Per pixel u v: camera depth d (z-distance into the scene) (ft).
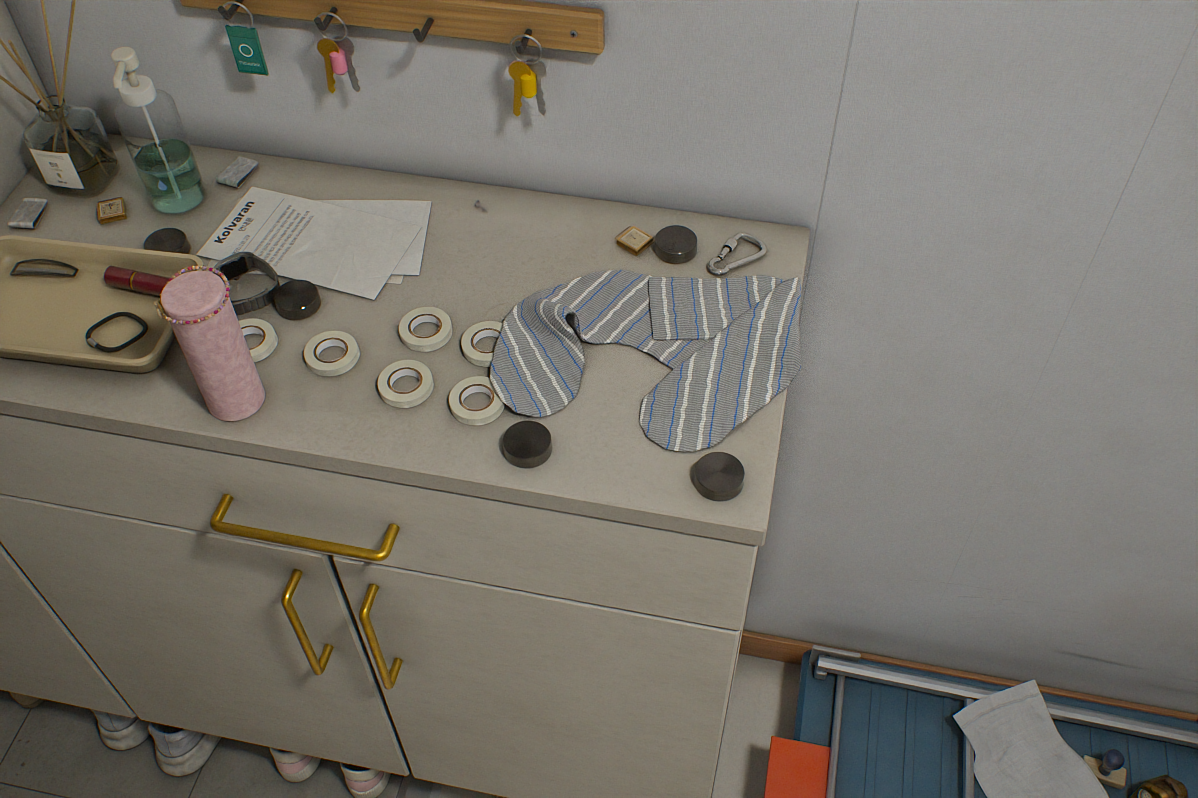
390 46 3.472
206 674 4.589
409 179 3.828
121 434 3.276
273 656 4.296
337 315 3.435
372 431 3.155
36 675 5.042
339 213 3.708
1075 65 3.045
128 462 3.386
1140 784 5.027
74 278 3.539
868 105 3.275
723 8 3.136
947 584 5.076
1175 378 3.834
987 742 5.109
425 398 3.218
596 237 3.637
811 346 4.090
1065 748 5.112
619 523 3.069
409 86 3.575
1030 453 4.283
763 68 3.255
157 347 3.251
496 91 3.518
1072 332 3.774
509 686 4.046
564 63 3.386
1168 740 5.092
